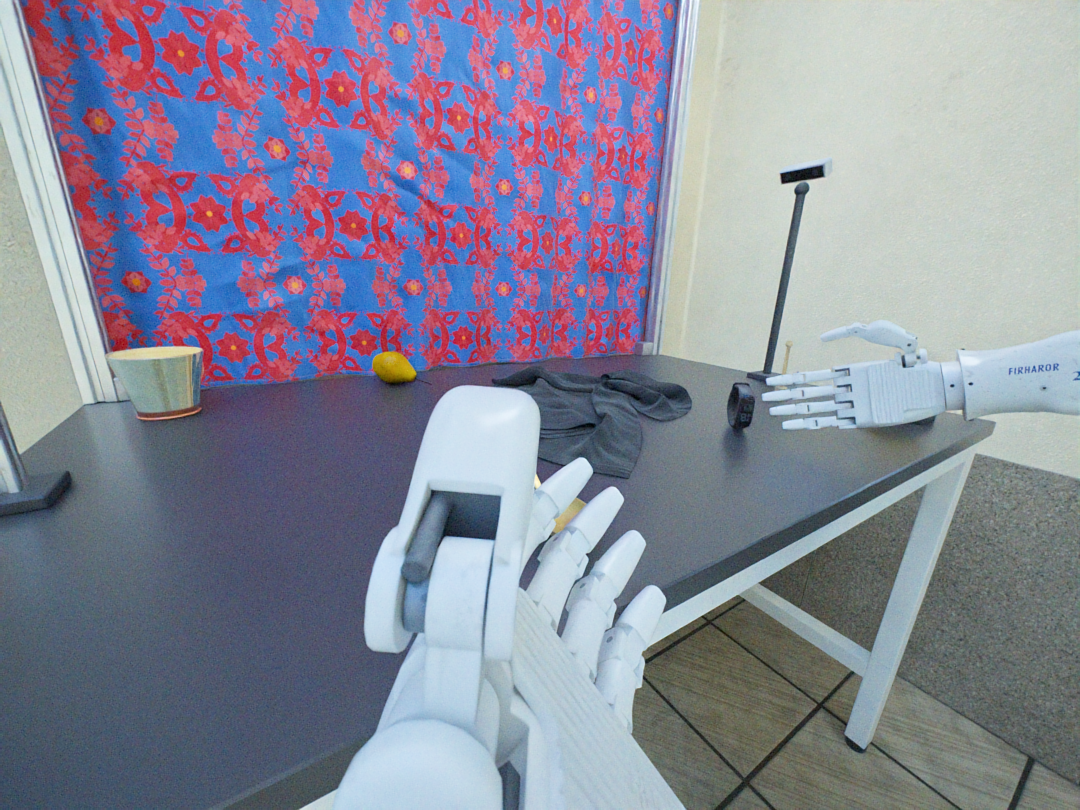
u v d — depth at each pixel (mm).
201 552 312
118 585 277
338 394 739
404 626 52
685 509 395
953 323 928
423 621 51
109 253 658
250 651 232
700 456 519
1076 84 751
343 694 210
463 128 873
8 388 673
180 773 174
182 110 657
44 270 582
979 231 876
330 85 745
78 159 615
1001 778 875
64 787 168
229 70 659
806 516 390
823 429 635
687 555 327
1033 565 872
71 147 607
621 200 1124
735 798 829
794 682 1078
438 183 890
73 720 193
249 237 725
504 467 62
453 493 60
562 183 1043
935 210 927
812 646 1188
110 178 632
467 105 866
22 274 650
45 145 554
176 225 683
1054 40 764
